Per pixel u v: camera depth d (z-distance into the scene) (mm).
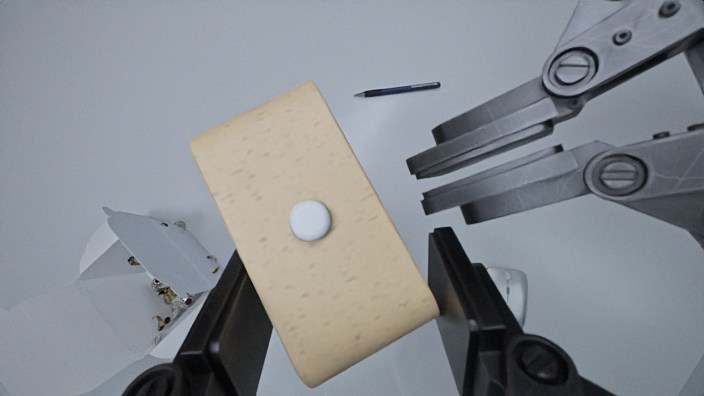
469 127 86
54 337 325
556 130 474
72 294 367
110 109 493
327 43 494
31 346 306
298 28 497
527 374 58
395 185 472
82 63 500
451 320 79
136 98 493
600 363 444
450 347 83
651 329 446
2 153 490
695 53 76
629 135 471
